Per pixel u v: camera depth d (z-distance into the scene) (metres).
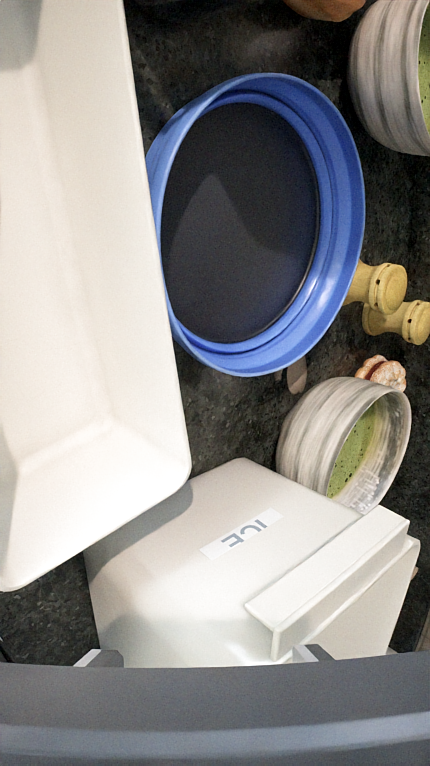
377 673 0.067
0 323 0.221
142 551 0.276
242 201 0.292
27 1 0.172
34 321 0.233
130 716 0.056
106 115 0.166
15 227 0.211
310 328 0.352
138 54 0.221
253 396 0.370
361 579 0.241
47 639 0.308
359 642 0.349
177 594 0.245
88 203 0.202
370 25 0.272
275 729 0.053
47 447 0.260
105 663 0.114
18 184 0.205
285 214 0.322
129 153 0.166
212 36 0.244
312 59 0.298
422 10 0.245
